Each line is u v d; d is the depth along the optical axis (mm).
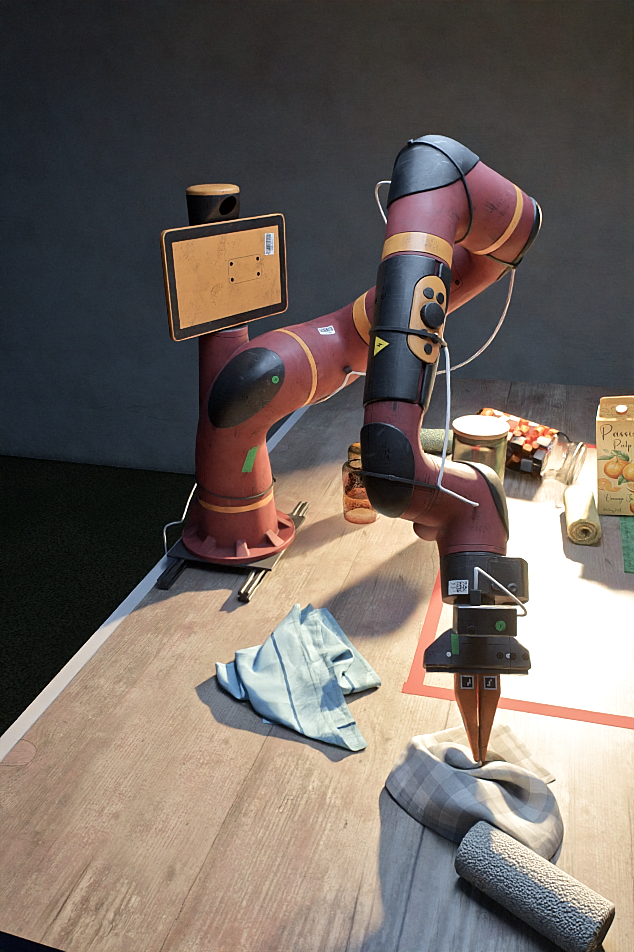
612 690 1054
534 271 3065
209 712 1035
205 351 1244
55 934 750
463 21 2764
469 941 735
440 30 2797
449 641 906
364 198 3129
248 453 1273
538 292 3095
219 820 873
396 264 921
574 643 1151
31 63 3270
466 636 907
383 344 909
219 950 733
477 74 2825
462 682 893
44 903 781
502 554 931
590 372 3172
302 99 3032
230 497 1315
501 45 2763
